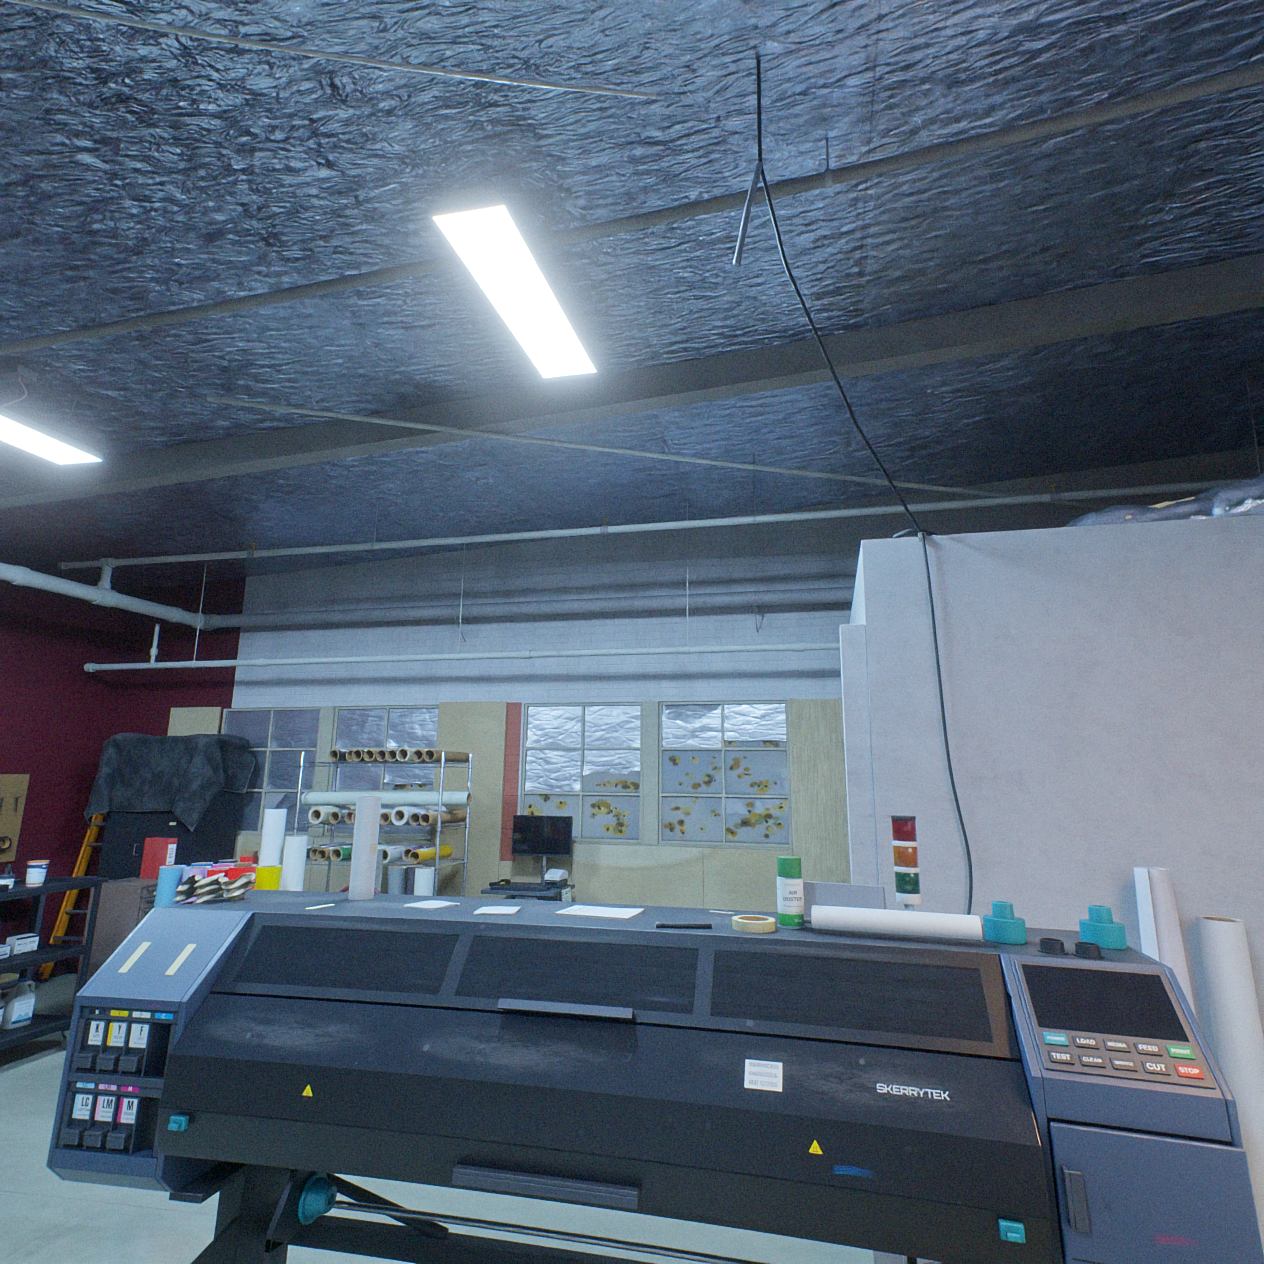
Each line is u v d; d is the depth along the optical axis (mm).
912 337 4139
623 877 6556
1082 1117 1505
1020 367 4707
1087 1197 1469
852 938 1895
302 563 7706
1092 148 3119
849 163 3104
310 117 2792
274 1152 1820
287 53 2565
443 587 7516
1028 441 5749
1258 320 4387
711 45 2596
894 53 2665
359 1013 1923
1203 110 2988
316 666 7673
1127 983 1660
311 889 7197
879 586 3213
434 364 4338
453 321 3963
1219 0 2584
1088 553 3054
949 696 3069
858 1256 3151
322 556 7522
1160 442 5908
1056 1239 1481
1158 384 5024
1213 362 4800
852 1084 1612
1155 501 6194
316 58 2583
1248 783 2793
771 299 3915
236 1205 2071
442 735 7187
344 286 3384
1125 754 2894
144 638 8207
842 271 3737
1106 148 3124
